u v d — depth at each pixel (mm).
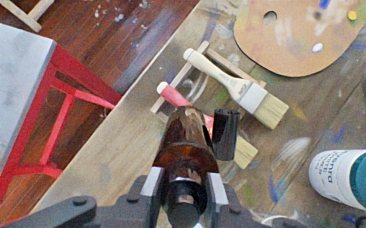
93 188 466
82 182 469
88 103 1434
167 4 1511
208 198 118
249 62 490
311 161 452
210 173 133
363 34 487
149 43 1475
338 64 480
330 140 456
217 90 484
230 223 85
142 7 1517
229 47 498
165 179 129
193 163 138
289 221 87
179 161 139
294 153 456
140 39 1483
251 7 504
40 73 482
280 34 491
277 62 482
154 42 1474
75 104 1437
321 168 405
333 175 367
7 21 1554
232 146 240
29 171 1134
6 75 480
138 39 1483
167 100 446
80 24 1521
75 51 1493
